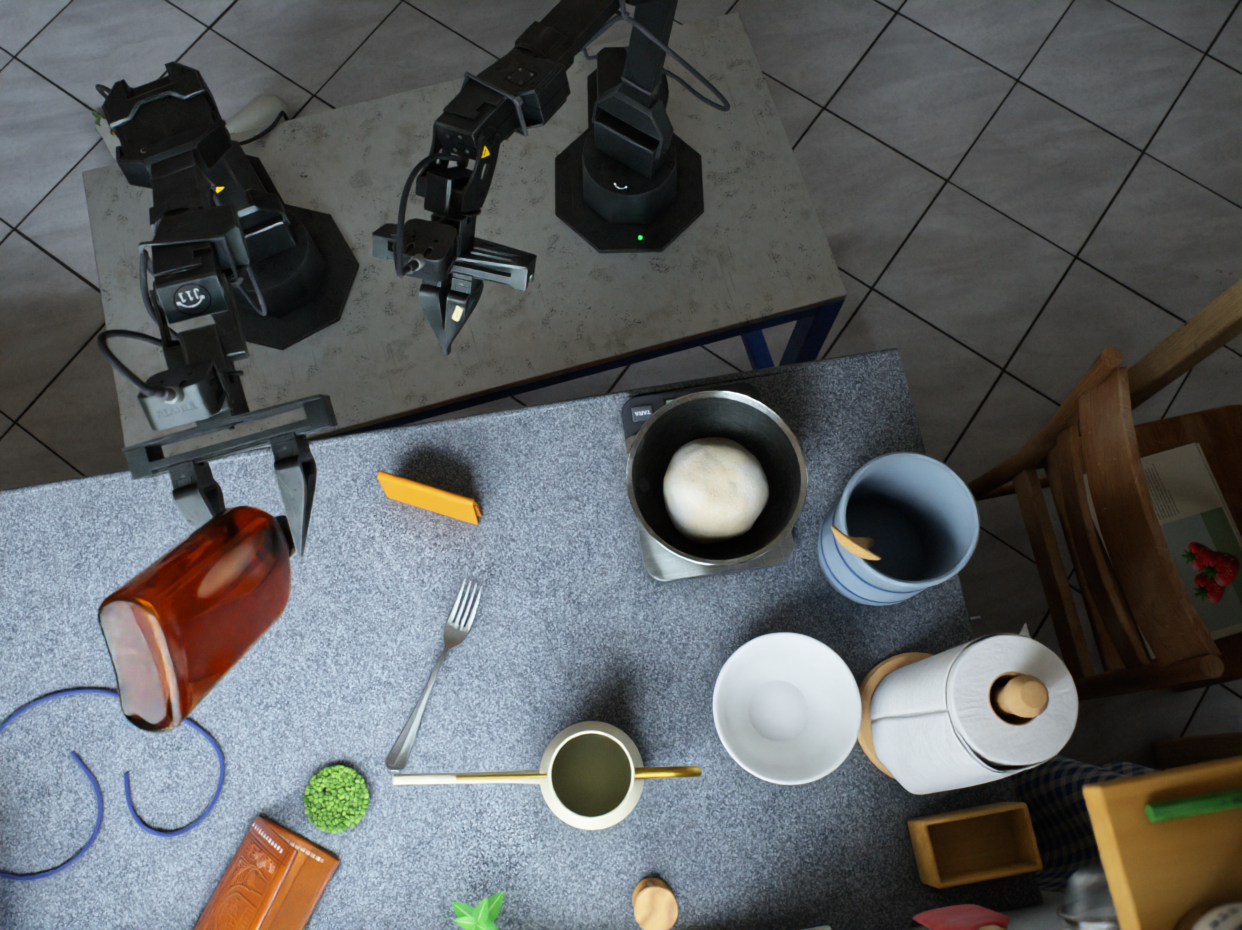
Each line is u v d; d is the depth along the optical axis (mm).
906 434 1179
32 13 2378
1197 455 1593
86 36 2360
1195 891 447
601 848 1056
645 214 1430
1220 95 2304
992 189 2238
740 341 2141
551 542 1145
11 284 2184
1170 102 2299
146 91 1028
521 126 959
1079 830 1135
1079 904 773
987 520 2032
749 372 1202
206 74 2329
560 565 1138
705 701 1096
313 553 1143
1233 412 1618
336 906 1041
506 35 2354
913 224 2215
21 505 1159
